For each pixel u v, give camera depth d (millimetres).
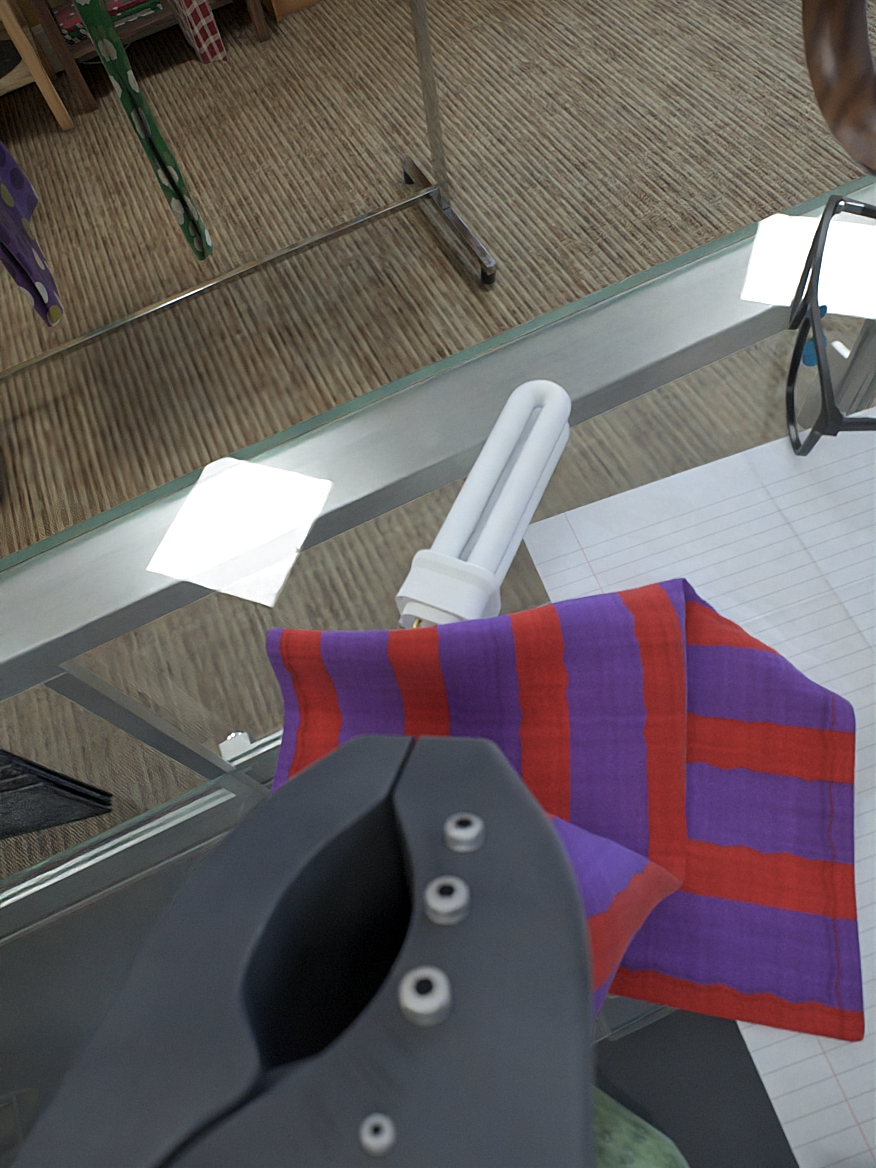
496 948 96
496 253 1795
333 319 1769
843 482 308
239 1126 79
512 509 291
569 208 1834
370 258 1852
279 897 108
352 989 134
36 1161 78
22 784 245
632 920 205
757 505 309
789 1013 225
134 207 2105
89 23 1080
